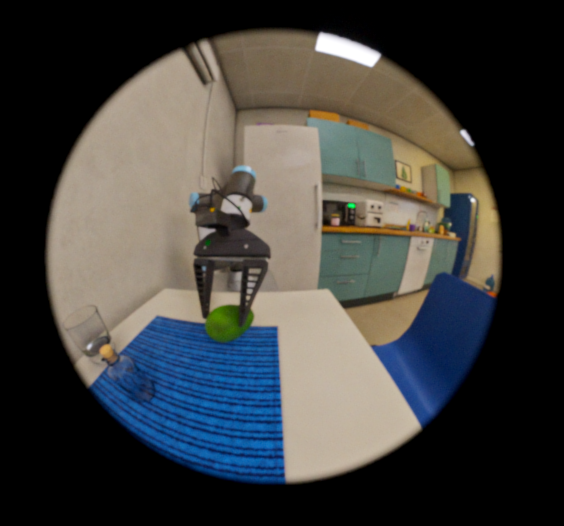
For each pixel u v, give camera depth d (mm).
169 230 492
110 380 71
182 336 215
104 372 76
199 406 97
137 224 317
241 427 81
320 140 1071
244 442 63
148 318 247
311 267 1072
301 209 951
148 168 319
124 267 268
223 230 221
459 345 128
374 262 1159
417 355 263
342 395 115
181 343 197
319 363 174
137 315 247
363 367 149
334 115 996
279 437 71
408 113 688
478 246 949
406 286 1245
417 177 1385
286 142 809
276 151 830
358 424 70
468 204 885
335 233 1080
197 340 212
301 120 1244
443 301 238
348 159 1121
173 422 65
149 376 114
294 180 893
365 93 694
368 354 170
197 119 524
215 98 633
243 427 81
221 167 1043
